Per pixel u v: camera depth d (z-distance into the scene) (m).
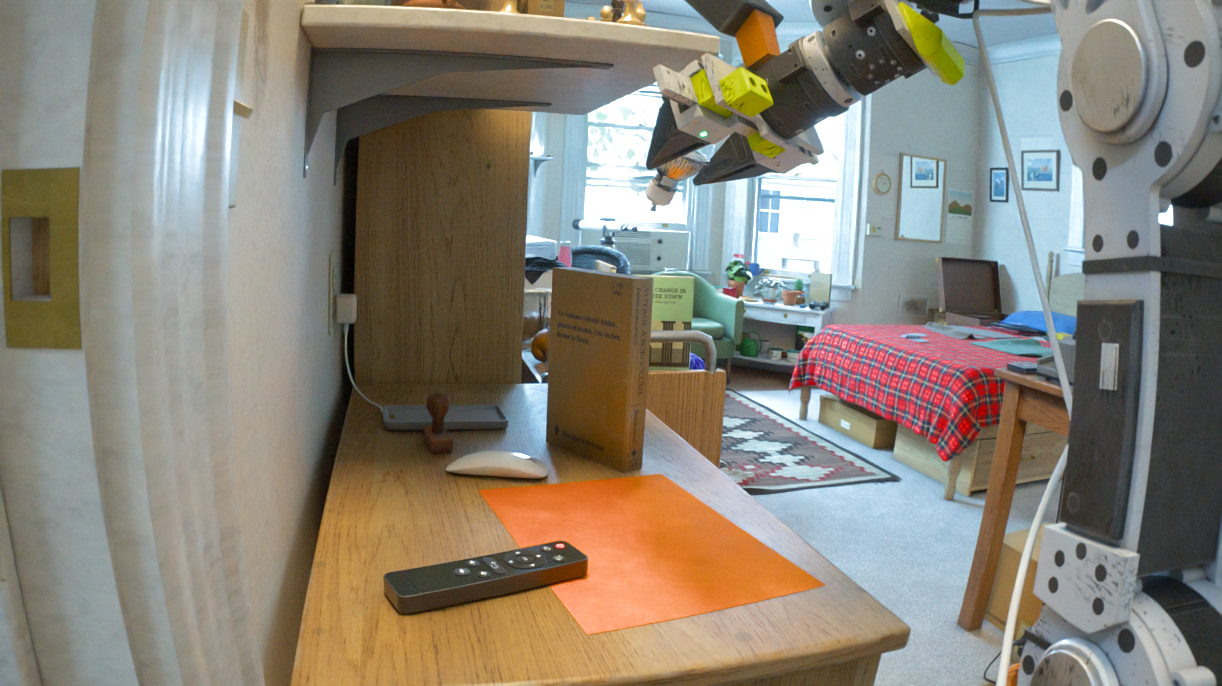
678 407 1.400
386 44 0.694
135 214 0.208
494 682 0.445
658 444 0.975
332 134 0.983
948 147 5.565
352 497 0.731
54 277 0.196
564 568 0.586
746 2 0.519
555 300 0.930
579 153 5.657
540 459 0.892
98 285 0.207
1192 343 0.219
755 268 5.889
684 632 0.519
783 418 4.463
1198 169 0.201
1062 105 0.260
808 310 5.354
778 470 3.514
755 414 4.532
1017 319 4.589
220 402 0.316
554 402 0.944
